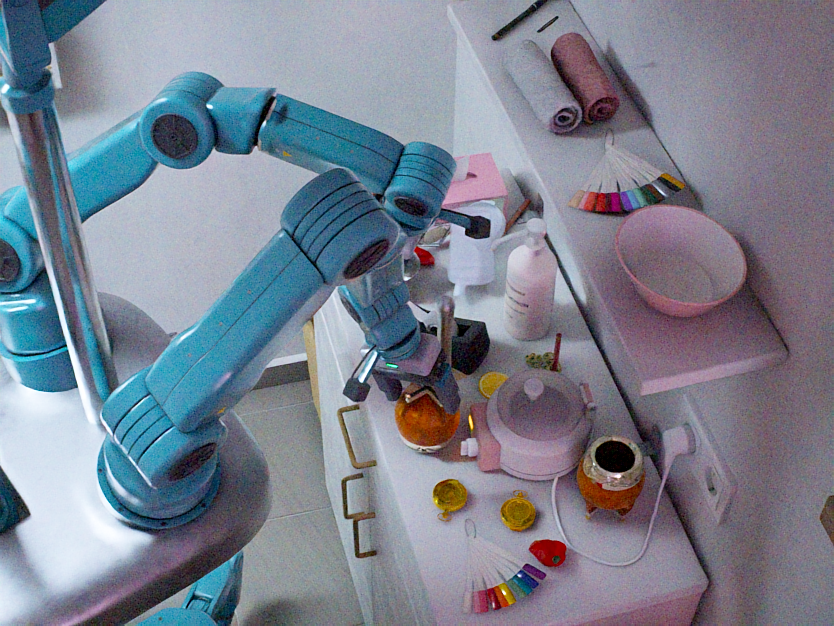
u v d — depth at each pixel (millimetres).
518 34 1735
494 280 2031
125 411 1389
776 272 1342
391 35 2399
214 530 1543
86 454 1605
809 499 1355
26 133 1292
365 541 2219
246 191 2577
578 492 1752
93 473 1584
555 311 1986
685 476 1709
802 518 1379
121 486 1470
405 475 1770
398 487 1755
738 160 1381
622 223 1396
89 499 1556
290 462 2850
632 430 1826
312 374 2842
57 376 1663
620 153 1534
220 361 1335
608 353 1932
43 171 1331
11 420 1641
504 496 1746
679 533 1704
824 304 1251
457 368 1896
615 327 1364
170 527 1527
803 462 1356
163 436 1376
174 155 1473
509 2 1791
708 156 1455
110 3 2186
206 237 2635
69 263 1432
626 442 1670
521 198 2166
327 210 1266
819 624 1375
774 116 1279
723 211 1444
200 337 1343
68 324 1504
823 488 1319
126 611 1503
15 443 1615
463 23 1752
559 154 1559
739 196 1396
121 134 1487
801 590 1409
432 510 1730
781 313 1348
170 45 2283
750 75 1312
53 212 1373
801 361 1322
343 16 2340
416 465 1782
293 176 2582
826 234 1221
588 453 1658
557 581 1653
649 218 1418
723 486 1557
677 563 1671
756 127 1323
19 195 1558
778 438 1408
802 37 1189
